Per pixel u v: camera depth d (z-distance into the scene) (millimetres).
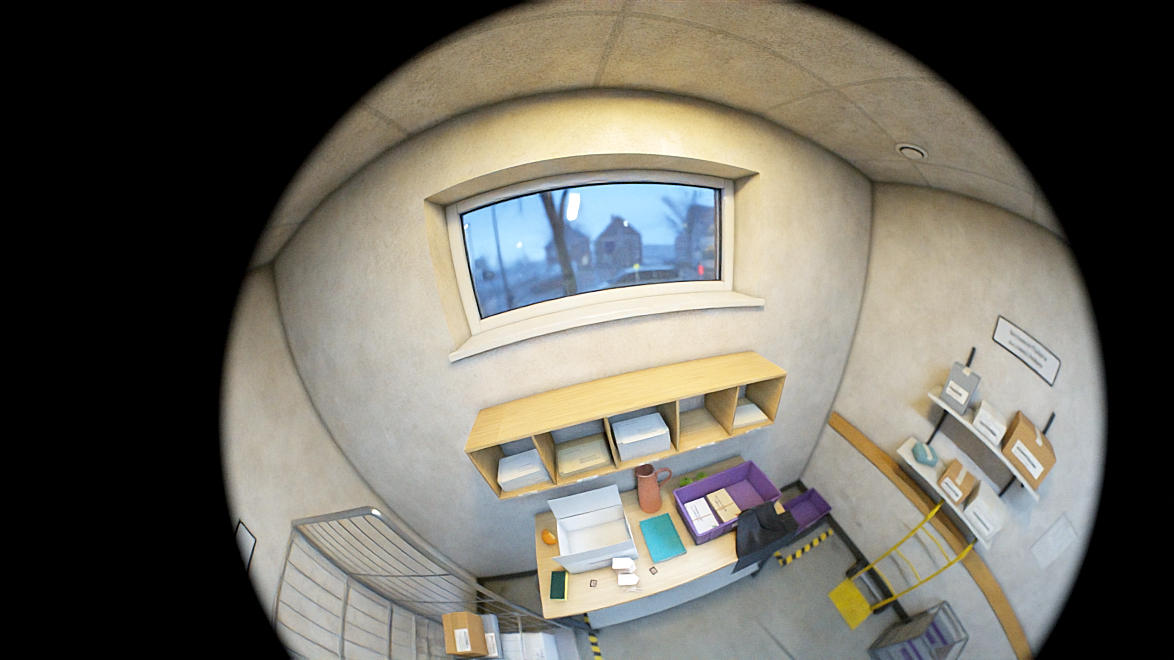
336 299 295
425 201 338
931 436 921
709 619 1404
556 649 1071
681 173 701
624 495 1354
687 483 1329
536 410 796
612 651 1220
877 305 1096
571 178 602
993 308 380
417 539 994
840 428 1643
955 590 596
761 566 1479
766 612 1389
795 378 1356
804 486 2192
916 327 888
